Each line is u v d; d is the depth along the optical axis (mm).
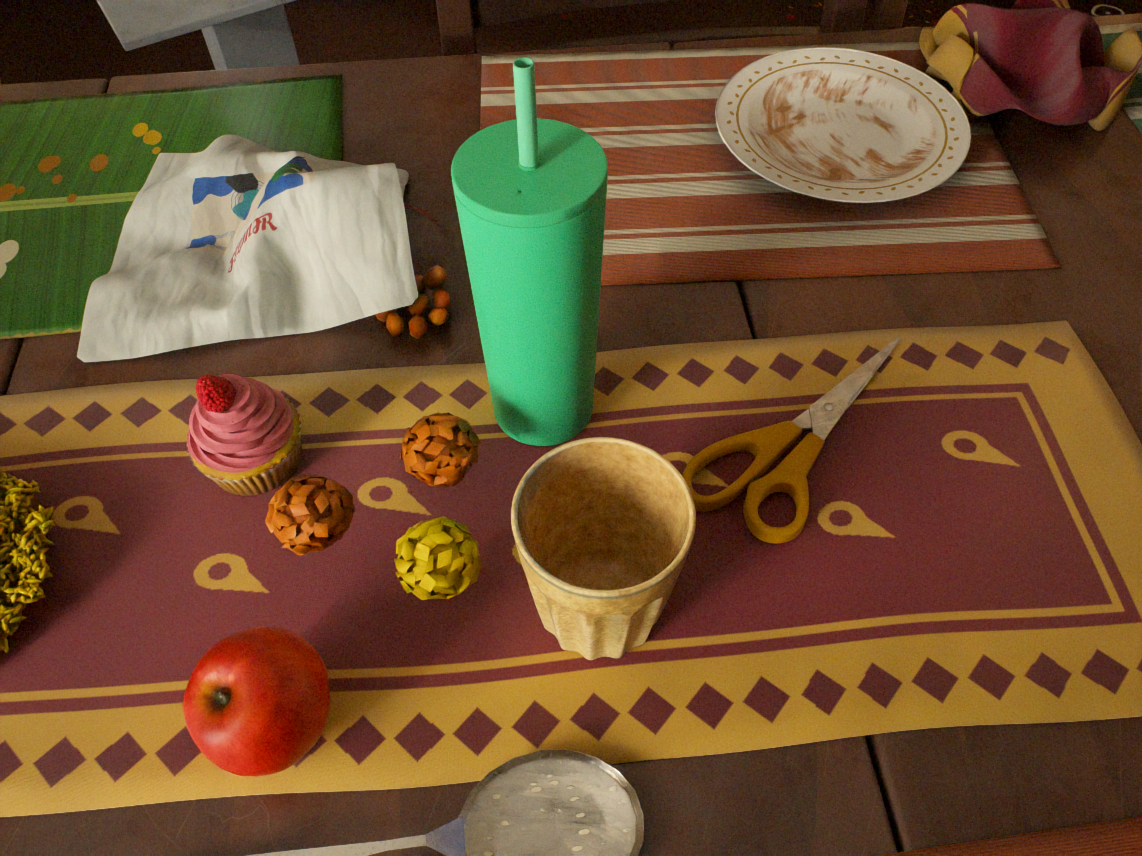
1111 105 737
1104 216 707
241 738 422
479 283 482
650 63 828
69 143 767
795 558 536
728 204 716
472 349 633
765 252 685
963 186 727
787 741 474
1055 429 588
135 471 574
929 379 613
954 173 736
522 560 436
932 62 787
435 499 561
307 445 585
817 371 618
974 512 553
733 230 699
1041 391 606
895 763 468
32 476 573
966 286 665
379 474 572
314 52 2187
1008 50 749
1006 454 577
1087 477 567
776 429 577
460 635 509
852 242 690
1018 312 650
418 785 462
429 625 513
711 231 698
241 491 556
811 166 735
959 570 530
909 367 619
